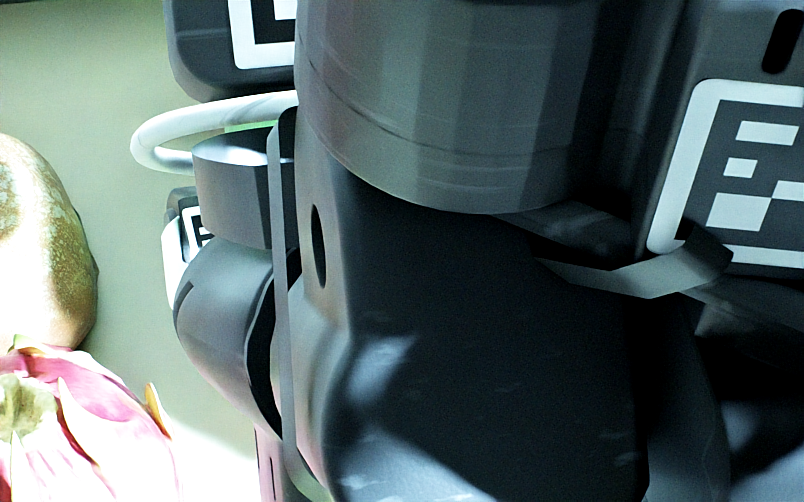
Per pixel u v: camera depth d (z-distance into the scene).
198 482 0.580
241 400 0.304
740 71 0.183
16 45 0.688
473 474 0.233
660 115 0.199
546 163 0.208
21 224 0.568
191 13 0.308
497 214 0.221
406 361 0.229
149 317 0.617
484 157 0.205
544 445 0.234
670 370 0.232
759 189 0.198
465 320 0.230
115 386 0.494
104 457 0.464
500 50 0.191
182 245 0.461
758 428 0.215
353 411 0.229
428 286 0.229
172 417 0.593
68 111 0.670
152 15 0.704
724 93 0.186
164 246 0.397
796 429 0.215
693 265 0.206
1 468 0.452
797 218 0.202
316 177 0.242
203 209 0.326
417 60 0.195
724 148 0.193
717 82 0.185
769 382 0.218
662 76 0.199
